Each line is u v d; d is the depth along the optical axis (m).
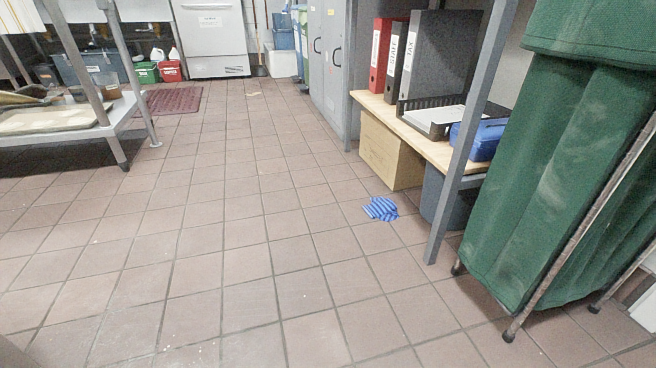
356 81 1.571
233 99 2.437
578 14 0.435
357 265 0.957
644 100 0.409
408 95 1.157
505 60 1.084
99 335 0.758
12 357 0.559
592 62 0.473
